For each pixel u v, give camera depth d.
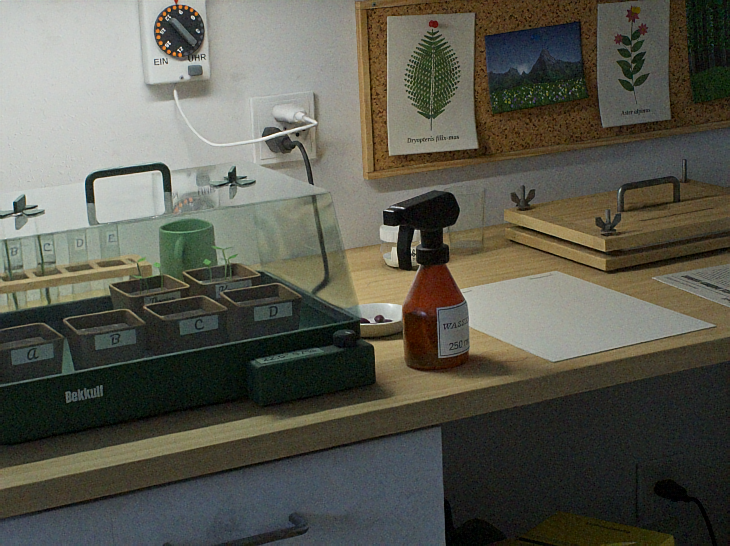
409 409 1.640
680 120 2.443
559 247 2.142
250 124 2.160
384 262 2.174
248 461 1.573
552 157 2.373
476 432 2.410
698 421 2.587
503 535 2.277
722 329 1.824
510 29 2.287
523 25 2.295
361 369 1.674
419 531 1.706
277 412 1.631
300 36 2.166
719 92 2.453
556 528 2.000
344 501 1.659
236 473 1.600
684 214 2.163
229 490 1.600
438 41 2.241
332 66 2.194
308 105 2.181
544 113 2.338
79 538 1.542
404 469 1.683
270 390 1.633
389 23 2.204
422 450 1.688
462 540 2.247
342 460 1.649
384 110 2.227
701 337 1.800
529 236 2.198
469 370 1.728
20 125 2.028
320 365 1.652
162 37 2.047
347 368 1.666
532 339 1.815
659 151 2.452
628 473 2.547
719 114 2.472
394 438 1.670
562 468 2.490
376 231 2.272
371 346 1.674
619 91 2.383
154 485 1.572
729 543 2.665
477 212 2.337
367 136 2.220
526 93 2.311
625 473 2.545
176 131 2.117
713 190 2.291
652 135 2.423
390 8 2.201
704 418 2.591
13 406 1.556
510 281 2.049
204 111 2.128
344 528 1.665
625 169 2.432
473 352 1.786
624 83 2.385
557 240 2.164
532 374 1.706
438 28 2.237
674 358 1.772
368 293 2.033
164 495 1.571
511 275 2.082
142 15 2.048
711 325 1.834
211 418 1.623
